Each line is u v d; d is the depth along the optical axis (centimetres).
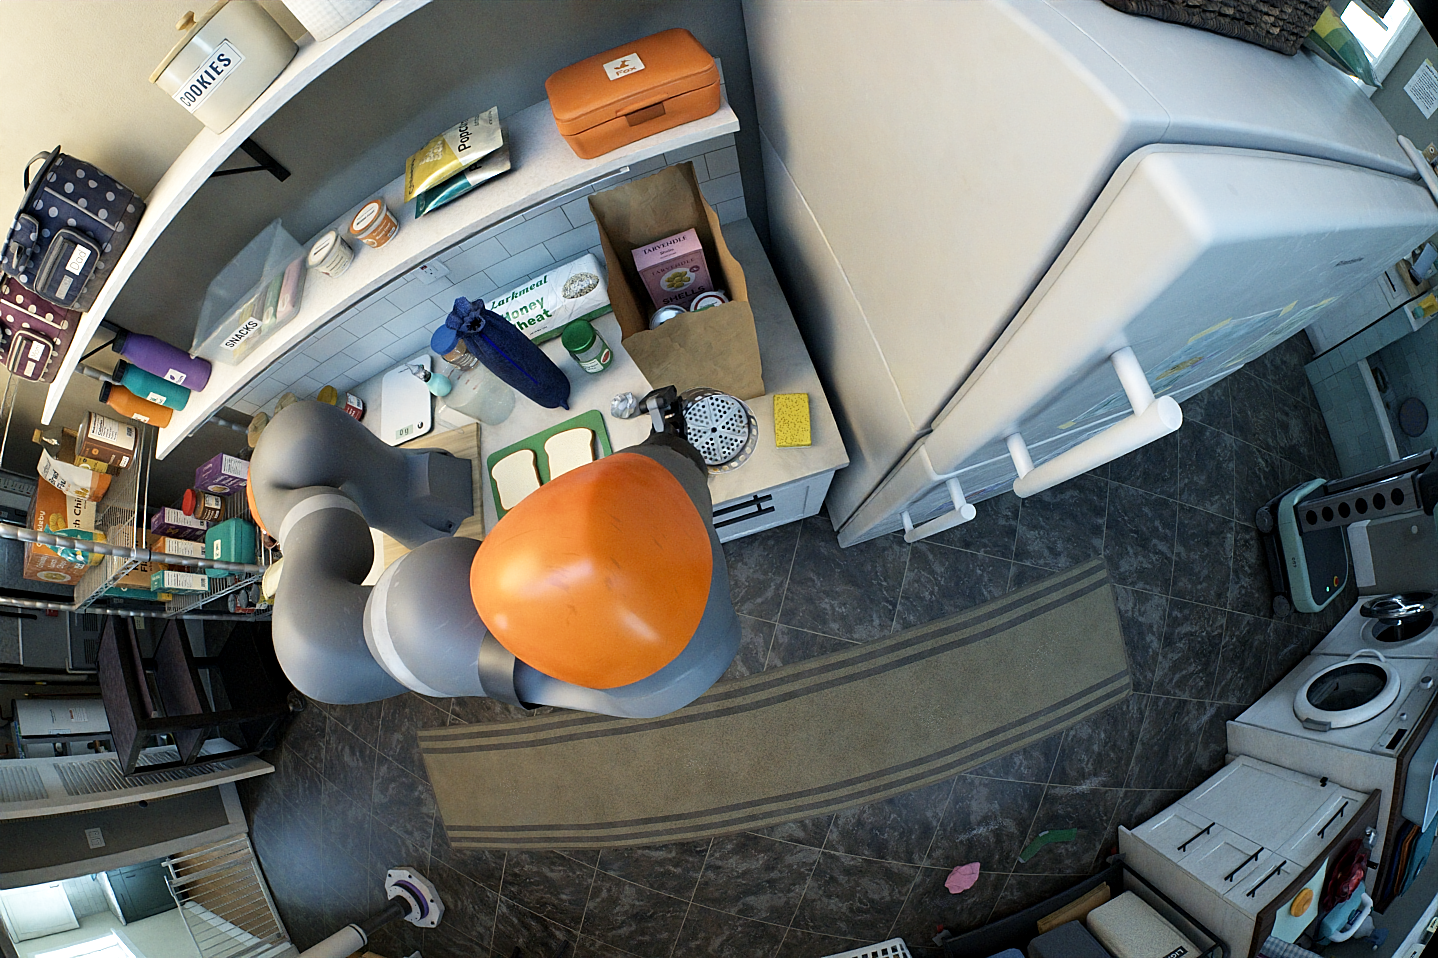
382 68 45.4
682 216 79.4
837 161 48.4
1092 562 152.1
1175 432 152.6
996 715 148.8
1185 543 143.5
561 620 21.0
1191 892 72.8
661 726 170.4
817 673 164.8
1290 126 10.0
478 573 22.6
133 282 49.7
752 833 156.2
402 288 90.3
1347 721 59.5
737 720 166.3
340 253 59.1
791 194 73.5
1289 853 49.3
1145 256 15.2
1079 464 30.7
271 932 177.2
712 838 158.2
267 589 89.7
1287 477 132.5
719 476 91.8
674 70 46.5
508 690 31.1
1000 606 156.8
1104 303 19.4
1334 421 120.8
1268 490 135.1
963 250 31.9
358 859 179.2
